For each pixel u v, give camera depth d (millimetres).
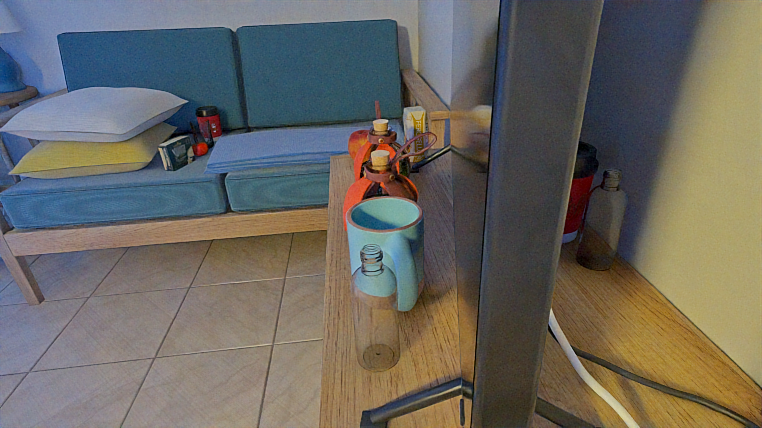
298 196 1455
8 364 1301
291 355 1278
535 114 143
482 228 179
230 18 1866
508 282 175
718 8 403
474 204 222
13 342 1381
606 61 574
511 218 161
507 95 141
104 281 1644
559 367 411
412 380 404
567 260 562
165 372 1243
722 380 394
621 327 454
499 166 153
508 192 157
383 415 356
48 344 1365
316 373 1216
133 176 1441
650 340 437
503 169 153
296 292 1536
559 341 346
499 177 155
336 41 1783
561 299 496
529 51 134
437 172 832
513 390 202
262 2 1851
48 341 1377
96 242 1444
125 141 1435
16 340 1388
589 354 392
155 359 1289
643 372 403
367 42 1794
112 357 1304
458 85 463
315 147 1527
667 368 407
